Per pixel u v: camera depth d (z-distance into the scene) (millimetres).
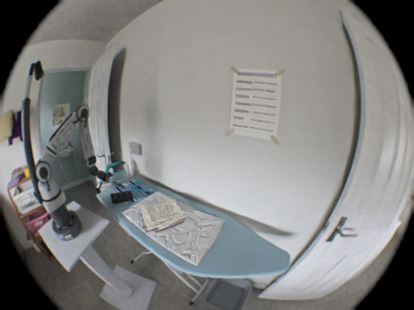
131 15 618
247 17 384
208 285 816
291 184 511
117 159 1194
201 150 688
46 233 193
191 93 635
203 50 541
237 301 634
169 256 382
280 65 412
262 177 571
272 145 519
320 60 312
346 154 353
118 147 1126
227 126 594
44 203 196
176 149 766
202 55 552
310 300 394
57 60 481
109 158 945
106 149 911
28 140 155
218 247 443
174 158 790
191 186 780
